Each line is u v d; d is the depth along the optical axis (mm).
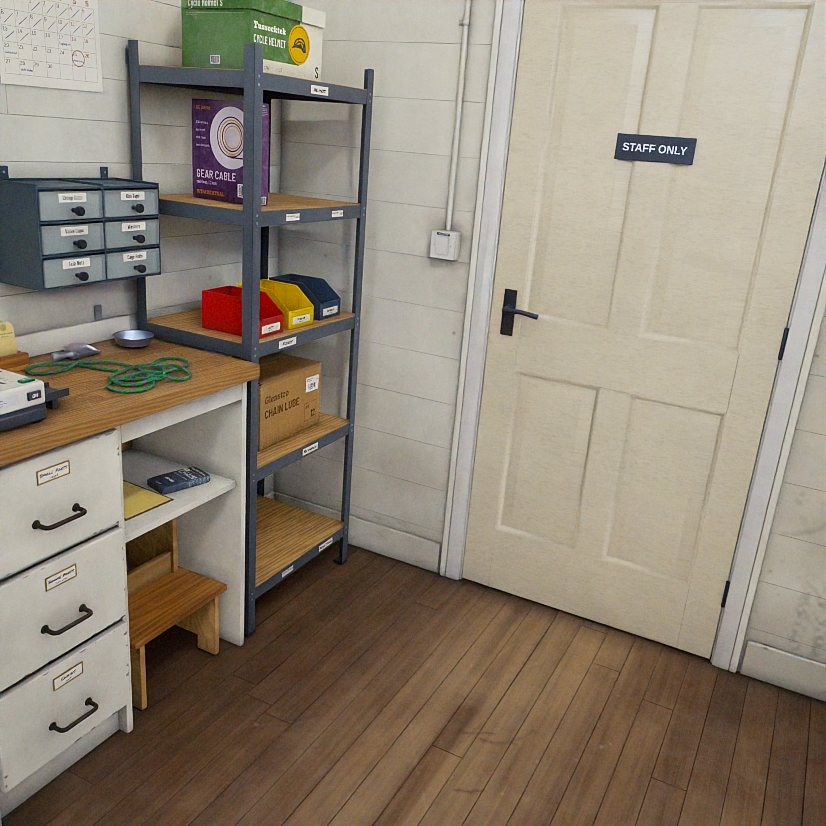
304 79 2174
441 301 2699
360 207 2563
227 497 2332
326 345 2962
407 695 2313
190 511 2419
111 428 1803
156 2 2225
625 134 2295
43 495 1658
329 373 2988
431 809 1928
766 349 2270
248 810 1884
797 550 2368
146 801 1886
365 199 2576
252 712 2198
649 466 2517
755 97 2129
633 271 2385
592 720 2273
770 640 2474
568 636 2657
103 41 2100
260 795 1928
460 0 2417
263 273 2847
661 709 2342
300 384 2620
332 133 2728
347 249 2817
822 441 2262
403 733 2165
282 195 2659
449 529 2898
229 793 1927
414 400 2846
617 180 2346
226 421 2259
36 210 1852
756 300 2249
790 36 2062
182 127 2407
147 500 2130
